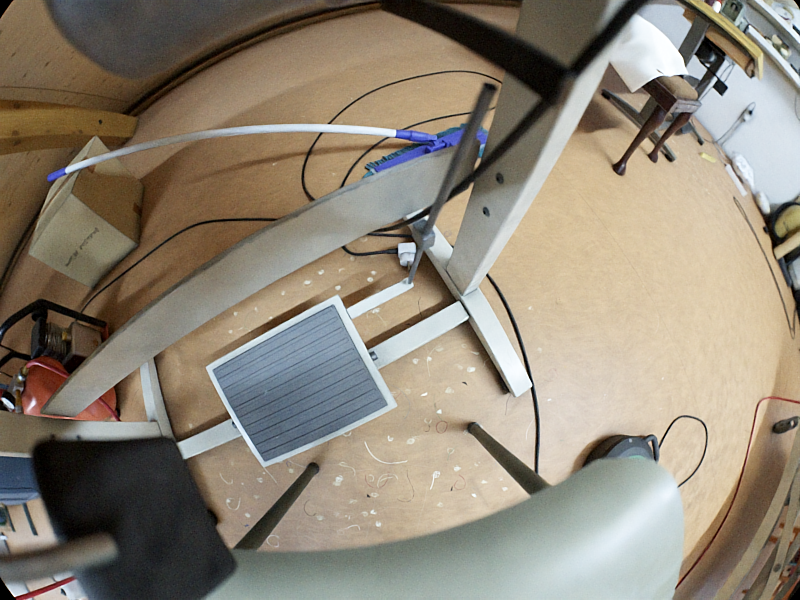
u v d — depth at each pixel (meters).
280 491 0.461
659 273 0.617
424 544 0.099
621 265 0.624
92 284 0.600
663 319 0.571
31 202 0.629
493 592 0.074
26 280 0.658
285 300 0.597
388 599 0.077
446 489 0.469
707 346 0.536
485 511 0.449
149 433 0.394
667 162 0.803
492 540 0.093
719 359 0.518
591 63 0.063
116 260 0.627
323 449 0.496
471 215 0.352
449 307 0.538
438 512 0.452
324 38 1.102
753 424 0.405
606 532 0.080
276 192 0.699
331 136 0.769
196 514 0.077
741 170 0.800
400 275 0.614
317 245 0.273
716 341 0.539
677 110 0.435
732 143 0.874
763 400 0.411
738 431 0.418
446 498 0.462
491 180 0.273
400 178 0.246
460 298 0.537
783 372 0.442
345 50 1.014
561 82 0.071
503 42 0.080
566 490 0.104
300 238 0.249
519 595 0.071
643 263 0.627
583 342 0.559
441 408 0.523
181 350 0.556
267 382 0.439
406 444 0.501
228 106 0.890
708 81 0.595
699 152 0.893
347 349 0.463
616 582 0.062
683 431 0.462
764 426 0.387
